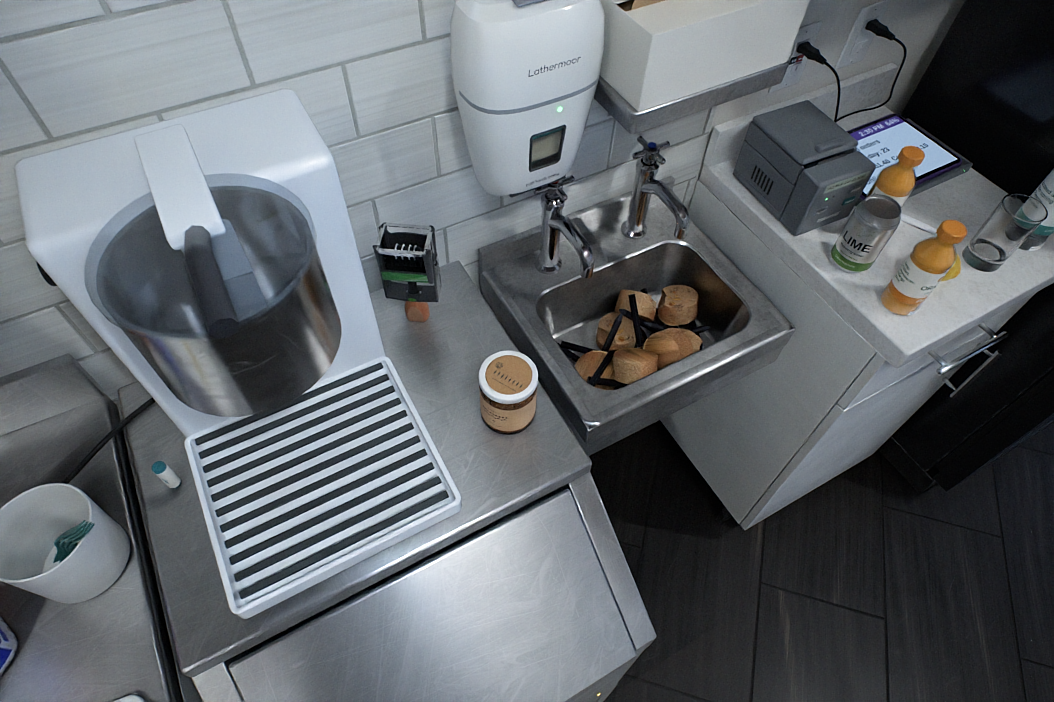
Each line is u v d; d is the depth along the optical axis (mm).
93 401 916
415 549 754
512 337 1128
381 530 729
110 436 829
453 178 965
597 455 1872
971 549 1736
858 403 1176
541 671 807
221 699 707
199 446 801
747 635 1601
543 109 804
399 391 848
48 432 887
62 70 625
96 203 560
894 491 1826
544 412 862
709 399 1549
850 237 1034
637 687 1530
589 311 1216
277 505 740
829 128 1096
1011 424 1467
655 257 1204
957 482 1661
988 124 1266
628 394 995
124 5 611
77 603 761
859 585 1675
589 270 1001
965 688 1543
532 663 804
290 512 736
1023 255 1115
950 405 1590
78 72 632
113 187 572
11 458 864
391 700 752
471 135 851
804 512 1786
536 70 753
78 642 737
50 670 720
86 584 735
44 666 722
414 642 762
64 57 618
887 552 1727
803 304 1146
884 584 1680
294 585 690
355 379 843
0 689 709
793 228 1117
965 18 1231
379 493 751
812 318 1140
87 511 788
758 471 1481
